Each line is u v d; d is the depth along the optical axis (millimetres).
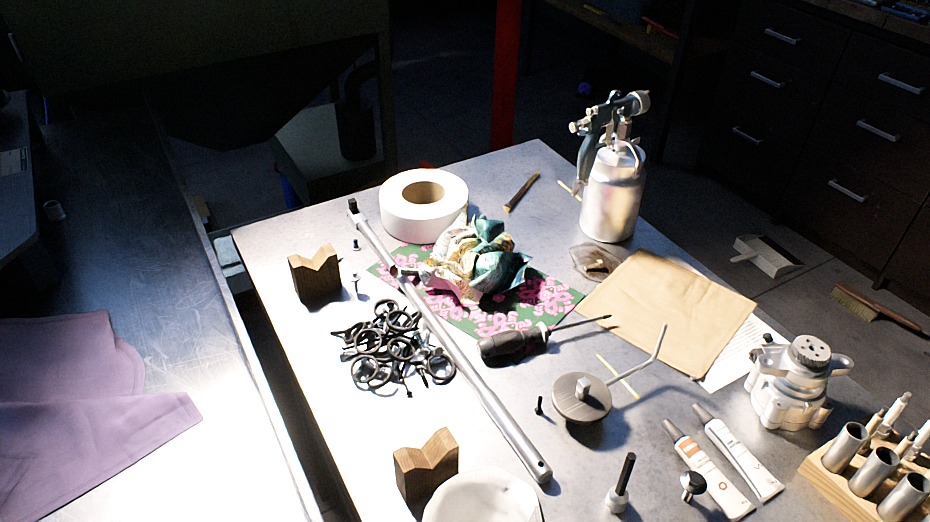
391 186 1096
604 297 959
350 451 754
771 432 779
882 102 1968
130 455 735
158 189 1160
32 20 1311
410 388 827
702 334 902
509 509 671
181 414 777
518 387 829
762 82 2317
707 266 2301
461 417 792
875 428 698
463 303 945
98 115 1377
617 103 919
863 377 1911
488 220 1018
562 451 756
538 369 853
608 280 989
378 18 1693
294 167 2010
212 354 856
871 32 1949
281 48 1607
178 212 1105
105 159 1238
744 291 2200
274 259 1025
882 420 687
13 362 841
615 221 1029
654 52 2653
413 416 793
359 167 1979
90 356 847
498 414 772
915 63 1853
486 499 677
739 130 2473
